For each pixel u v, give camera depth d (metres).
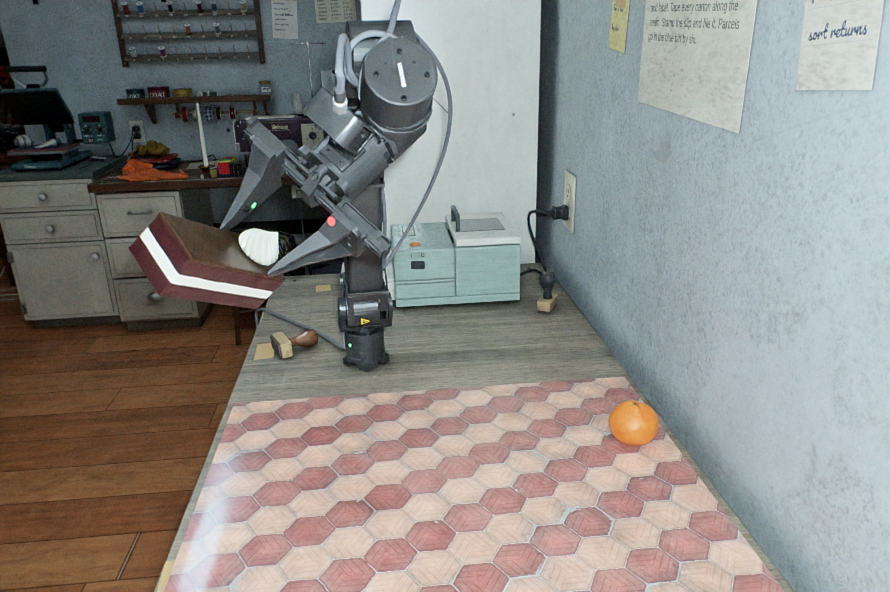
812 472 0.640
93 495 2.239
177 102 3.559
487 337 1.195
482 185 1.524
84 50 3.560
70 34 3.528
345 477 0.821
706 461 0.857
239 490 0.801
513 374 1.064
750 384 0.742
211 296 0.569
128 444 2.519
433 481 0.810
